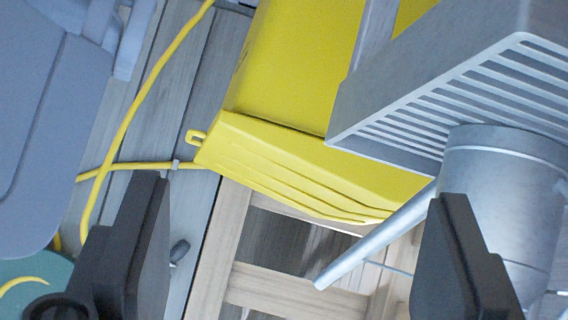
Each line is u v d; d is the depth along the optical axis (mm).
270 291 2029
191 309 1946
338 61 1376
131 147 1961
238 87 1376
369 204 1419
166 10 2022
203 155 1686
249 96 1335
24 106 779
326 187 1423
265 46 1359
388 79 840
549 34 525
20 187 758
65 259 1707
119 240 123
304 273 3413
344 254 1043
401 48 823
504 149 823
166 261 151
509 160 820
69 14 929
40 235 761
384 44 1094
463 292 120
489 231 808
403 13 1424
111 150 1779
